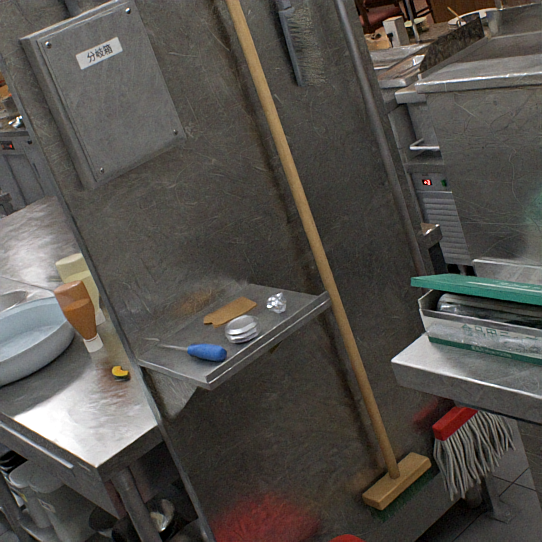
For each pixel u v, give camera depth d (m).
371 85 2.109
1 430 2.464
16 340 2.640
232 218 1.919
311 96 2.010
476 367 0.918
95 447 1.910
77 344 2.461
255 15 1.904
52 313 2.628
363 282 2.153
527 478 2.632
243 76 1.901
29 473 2.867
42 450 2.085
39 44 1.594
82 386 2.206
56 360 2.411
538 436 1.123
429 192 3.716
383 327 2.205
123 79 1.692
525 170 0.940
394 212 2.190
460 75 0.956
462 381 0.912
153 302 1.827
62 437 2.002
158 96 1.738
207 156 1.868
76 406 2.118
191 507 2.708
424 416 2.318
